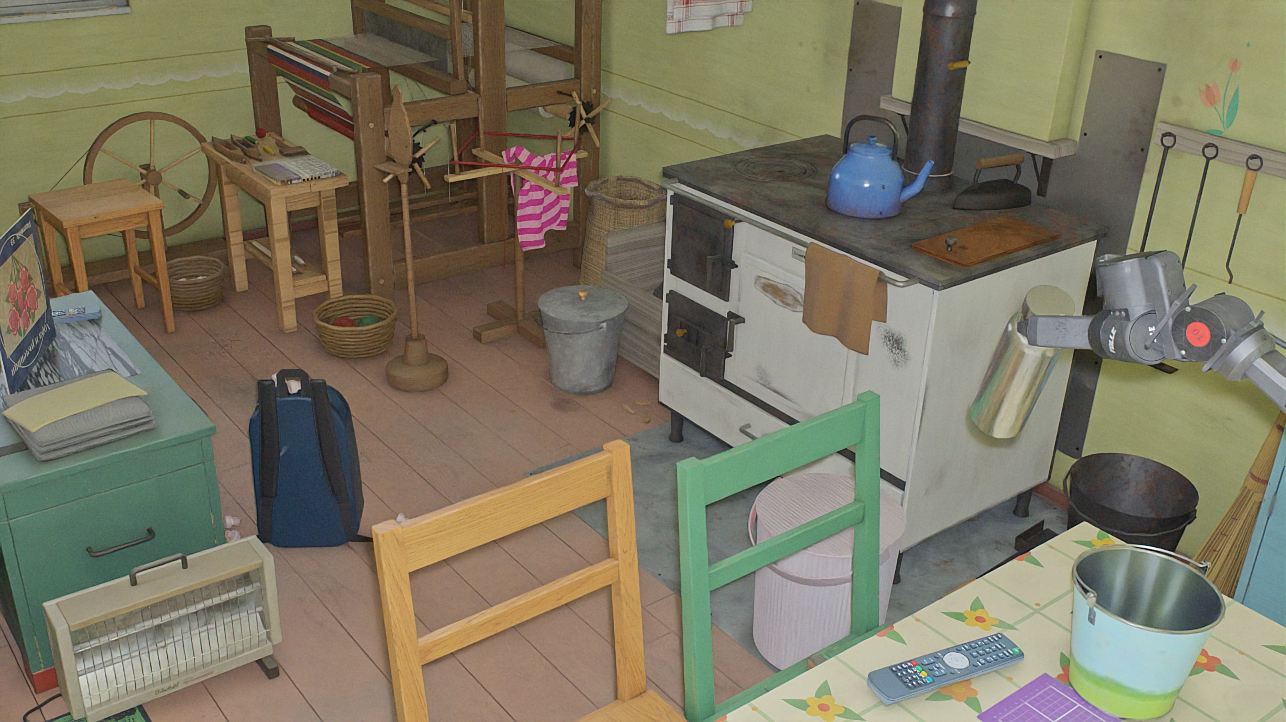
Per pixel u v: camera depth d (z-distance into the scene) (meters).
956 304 2.625
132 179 4.492
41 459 2.365
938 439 2.780
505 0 4.845
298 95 4.457
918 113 3.024
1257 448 2.817
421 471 3.336
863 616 2.062
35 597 2.431
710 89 4.009
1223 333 1.147
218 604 2.570
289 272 4.016
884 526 2.550
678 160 4.233
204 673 2.513
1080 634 1.454
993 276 2.672
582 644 2.709
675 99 4.164
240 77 4.597
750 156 3.296
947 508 2.917
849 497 2.645
